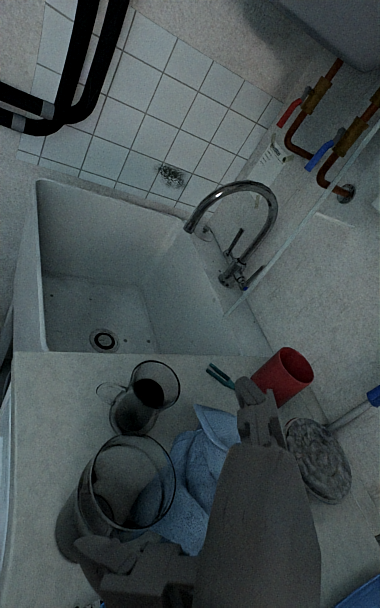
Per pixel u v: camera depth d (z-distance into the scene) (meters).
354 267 0.771
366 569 0.581
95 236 1.086
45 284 1.094
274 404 0.237
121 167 0.988
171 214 1.171
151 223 1.121
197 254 1.055
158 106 0.899
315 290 0.844
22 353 0.524
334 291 0.803
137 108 0.887
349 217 0.796
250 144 1.062
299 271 0.889
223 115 0.969
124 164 0.984
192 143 1.001
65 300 1.092
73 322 1.052
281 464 0.186
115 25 0.711
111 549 0.199
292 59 0.925
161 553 0.187
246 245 1.062
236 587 0.146
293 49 0.907
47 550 0.392
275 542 0.156
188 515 0.419
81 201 0.991
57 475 0.442
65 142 0.893
